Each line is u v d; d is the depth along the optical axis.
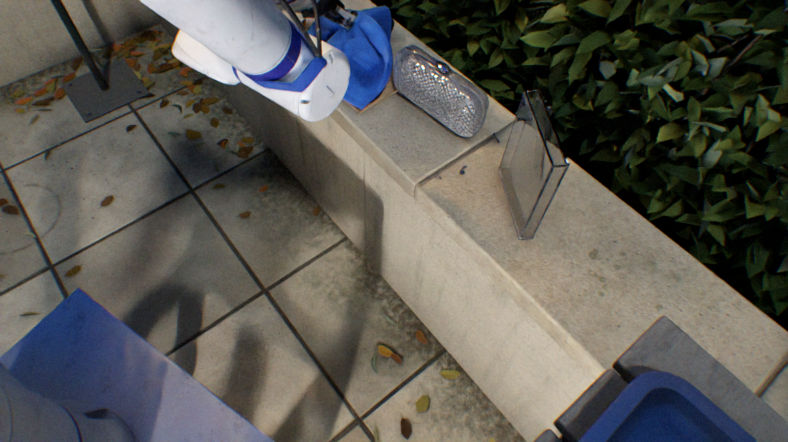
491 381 1.166
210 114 1.729
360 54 1.012
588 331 0.757
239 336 1.309
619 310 0.776
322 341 1.307
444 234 0.972
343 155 1.175
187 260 1.427
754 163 0.890
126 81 1.795
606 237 0.847
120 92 1.765
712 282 0.805
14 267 1.402
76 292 0.809
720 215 0.931
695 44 0.923
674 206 1.008
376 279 1.406
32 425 0.499
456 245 0.956
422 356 1.291
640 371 0.400
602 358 0.735
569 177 0.914
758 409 0.386
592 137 1.204
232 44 0.548
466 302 1.052
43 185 1.554
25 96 1.757
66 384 0.731
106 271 1.402
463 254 0.952
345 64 0.685
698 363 0.404
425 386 1.251
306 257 1.438
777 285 0.944
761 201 0.881
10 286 1.373
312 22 1.080
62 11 1.518
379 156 0.950
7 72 1.757
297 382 1.249
